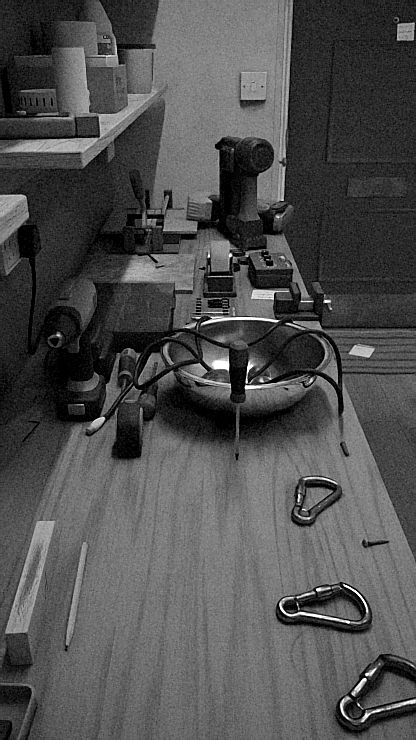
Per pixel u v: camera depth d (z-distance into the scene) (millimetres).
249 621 663
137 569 730
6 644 638
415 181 3187
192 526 796
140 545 765
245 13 2090
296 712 572
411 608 679
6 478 885
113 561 741
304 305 1410
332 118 3046
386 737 551
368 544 762
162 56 2145
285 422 1018
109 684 598
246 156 1750
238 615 670
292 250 3341
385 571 727
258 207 2130
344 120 3055
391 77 2971
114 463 917
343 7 2841
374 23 2871
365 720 555
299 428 1002
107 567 733
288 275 1578
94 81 1105
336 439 973
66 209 1604
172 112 2224
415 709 570
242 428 1002
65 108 908
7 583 711
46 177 1410
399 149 3117
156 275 1645
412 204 3238
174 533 784
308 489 863
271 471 900
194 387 967
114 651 630
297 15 2854
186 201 2364
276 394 946
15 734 551
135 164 2302
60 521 804
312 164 3145
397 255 3358
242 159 1768
